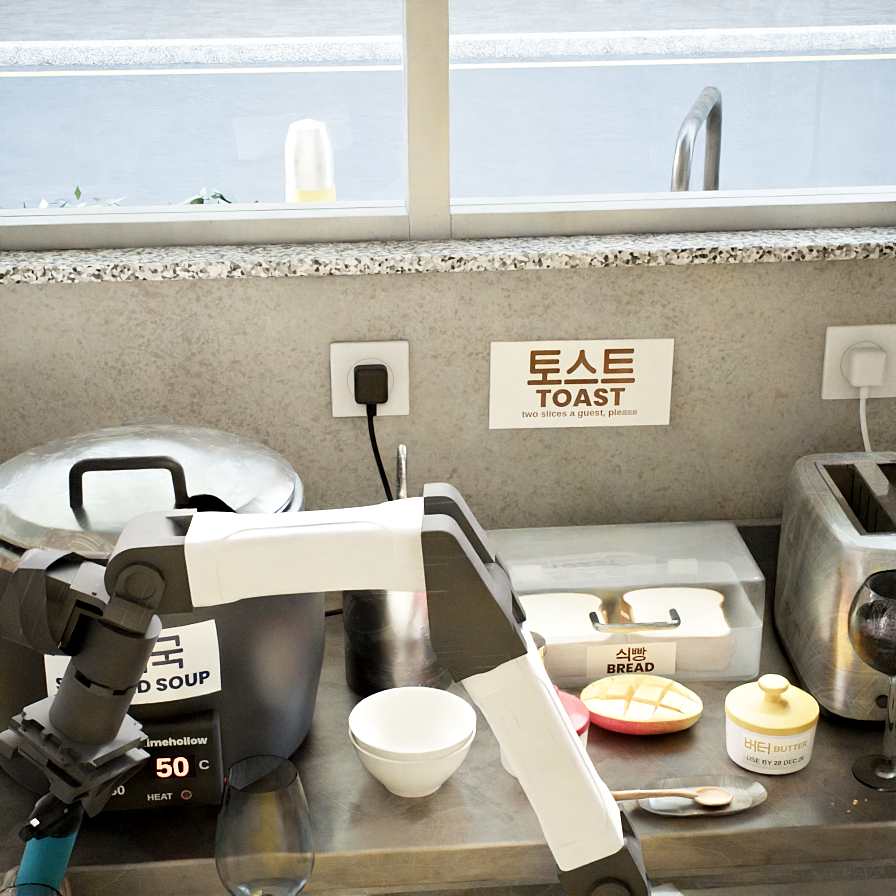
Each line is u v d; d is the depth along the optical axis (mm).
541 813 1433
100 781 1418
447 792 1725
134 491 1638
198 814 1694
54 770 1399
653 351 2051
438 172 2008
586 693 1839
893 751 1791
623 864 1439
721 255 1999
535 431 2080
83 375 2006
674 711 1802
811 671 1859
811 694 1862
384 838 1655
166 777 1619
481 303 2015
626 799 1687
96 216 2021
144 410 2028
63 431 2029
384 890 1669
